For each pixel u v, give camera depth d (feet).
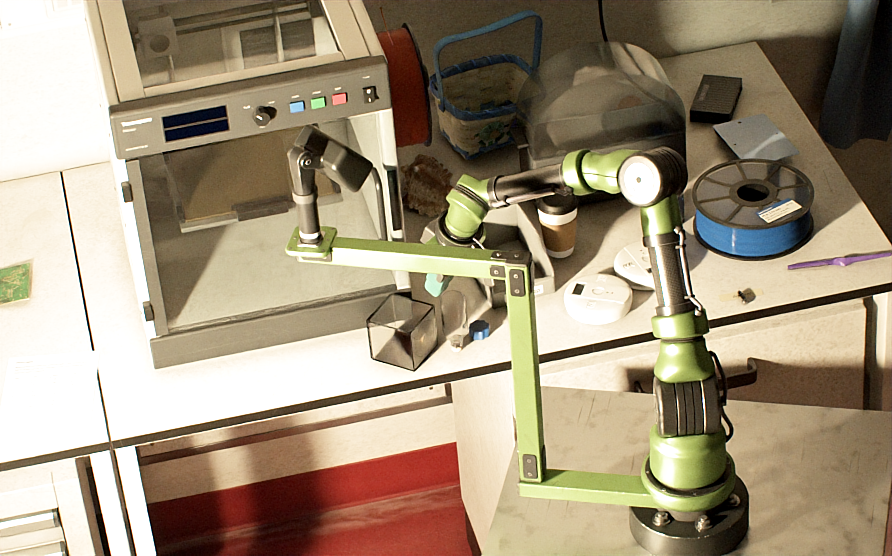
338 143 10.529
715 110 14.036
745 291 12.742
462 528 15.848
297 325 12.562
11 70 13.783
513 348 10.791
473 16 14.267
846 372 13.213
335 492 16.035
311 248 10.729
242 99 11.741
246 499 15.902
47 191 14.038
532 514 11.495
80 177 14.130
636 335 12.525
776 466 11.631
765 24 14.748
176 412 12.296
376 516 16.009
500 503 11.577
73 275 13.336
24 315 13.070
